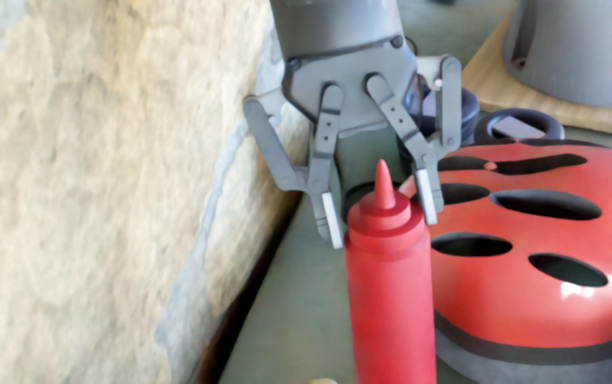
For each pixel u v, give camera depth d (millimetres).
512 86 1199
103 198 682
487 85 1200
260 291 936
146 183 745
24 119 586
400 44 714
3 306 572
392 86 716
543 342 819
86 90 652
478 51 1265
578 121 1149
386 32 690
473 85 1200
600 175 832
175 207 797
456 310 831
